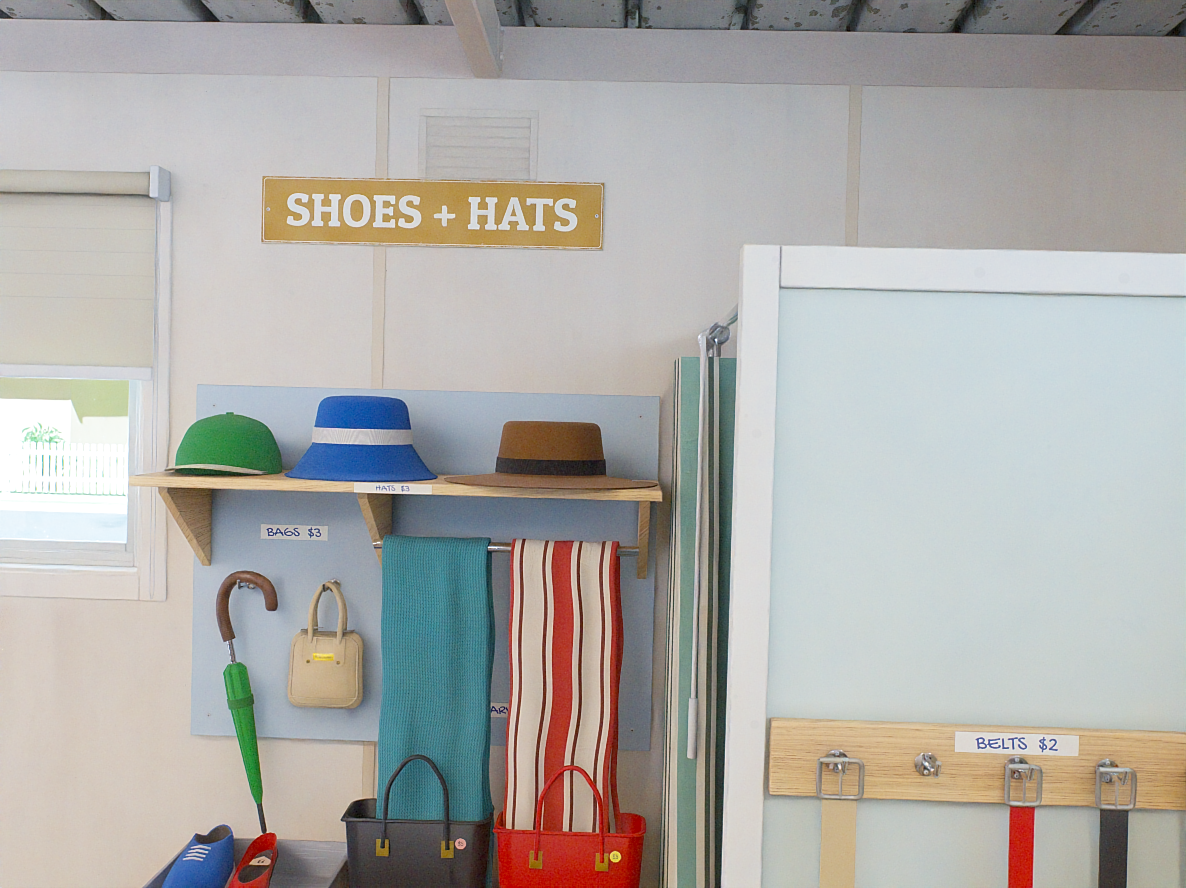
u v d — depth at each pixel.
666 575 2.276
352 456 2.004
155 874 2.115
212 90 2.283
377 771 2.305
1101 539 1.269
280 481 1.969
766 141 2.249
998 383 1.269
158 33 2.280
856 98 2.237
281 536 2.279
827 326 1.274
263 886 2.116
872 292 1.271
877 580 1.279
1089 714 1.274
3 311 2.290
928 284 1.259
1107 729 1.270
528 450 2.001
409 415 2.265
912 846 1.284
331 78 2.274
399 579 2.104
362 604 2.277
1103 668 1.272
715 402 1.979
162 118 2.288
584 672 2.099
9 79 2.296
